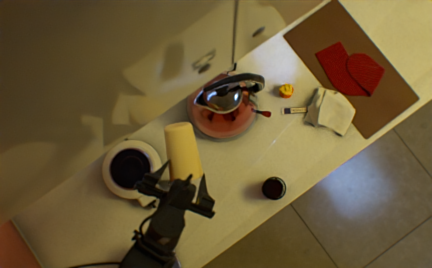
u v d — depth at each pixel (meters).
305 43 1.428
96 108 0.597
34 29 0.357
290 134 1.391
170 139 1.033
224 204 1.364
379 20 1.439
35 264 1.316
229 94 1.205
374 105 1.397
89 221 1.362
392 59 1.420
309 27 1.435
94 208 1.367
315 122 1.374
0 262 1.150
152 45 0.532
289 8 0.757
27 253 1.316
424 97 1.402
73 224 1.362
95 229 1.359
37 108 0.485
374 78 1.391
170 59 0.612
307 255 2.194
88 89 0.527
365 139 1.386
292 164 1.378
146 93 0.674
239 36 0.718
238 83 1.218
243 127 1.319
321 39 1.429
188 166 1.038
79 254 1.349
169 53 0.590
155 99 0.730
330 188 2.238
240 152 1.385
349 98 1.401
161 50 0.563
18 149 0.552
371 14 1.442
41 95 0.464
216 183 1.373
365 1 1.448
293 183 1.370
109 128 0.711
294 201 2.231
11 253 1.231
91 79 0.507
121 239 1.354
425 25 1.435
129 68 0.549
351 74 1.403
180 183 0.905
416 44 1.426
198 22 0.559
